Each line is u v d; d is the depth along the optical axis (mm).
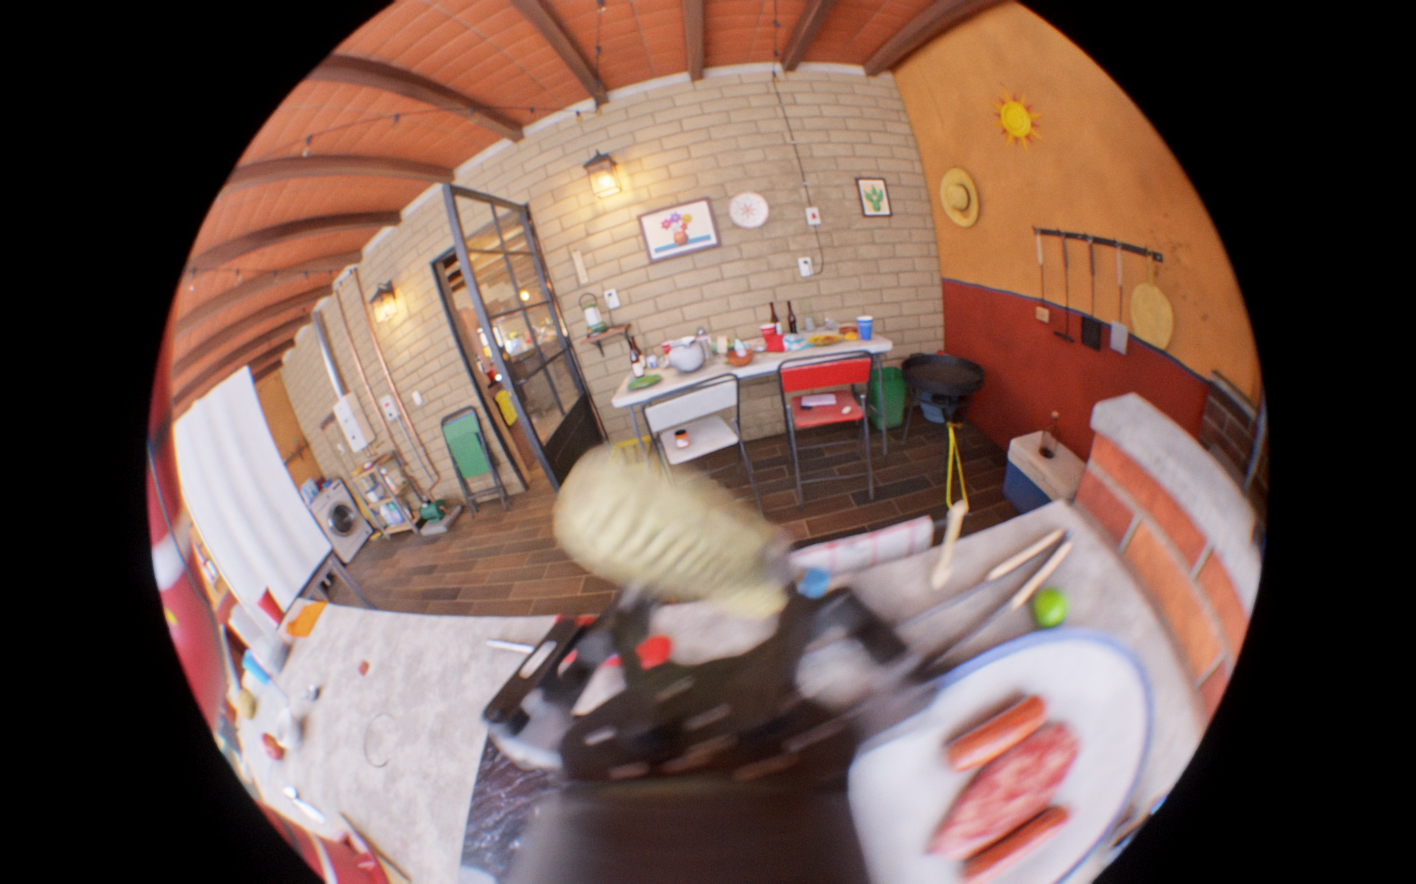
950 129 996
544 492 2703
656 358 2255
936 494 1626
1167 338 336
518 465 2780
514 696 80
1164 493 136
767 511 1886
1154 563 145
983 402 1857
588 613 1546
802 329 2159
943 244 1698
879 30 576
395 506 2673
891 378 2271
